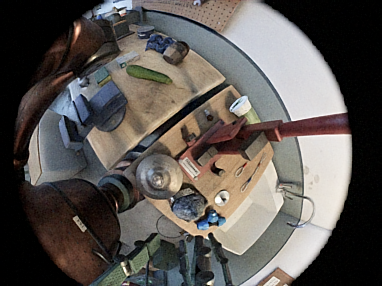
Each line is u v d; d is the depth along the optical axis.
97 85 0.269
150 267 0.770
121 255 0.054
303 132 0.058
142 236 1.102
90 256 0.075
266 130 0.118
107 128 0.268
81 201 0.175
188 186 0.327
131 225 1.084
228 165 0.356
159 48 0.295
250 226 0.602
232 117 0.366
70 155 0.713
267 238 0.510
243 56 0.225
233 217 0.750
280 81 0.184
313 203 0.157
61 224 0.062
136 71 0.259
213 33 0.207
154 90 0.314
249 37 0.135
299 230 0.267
